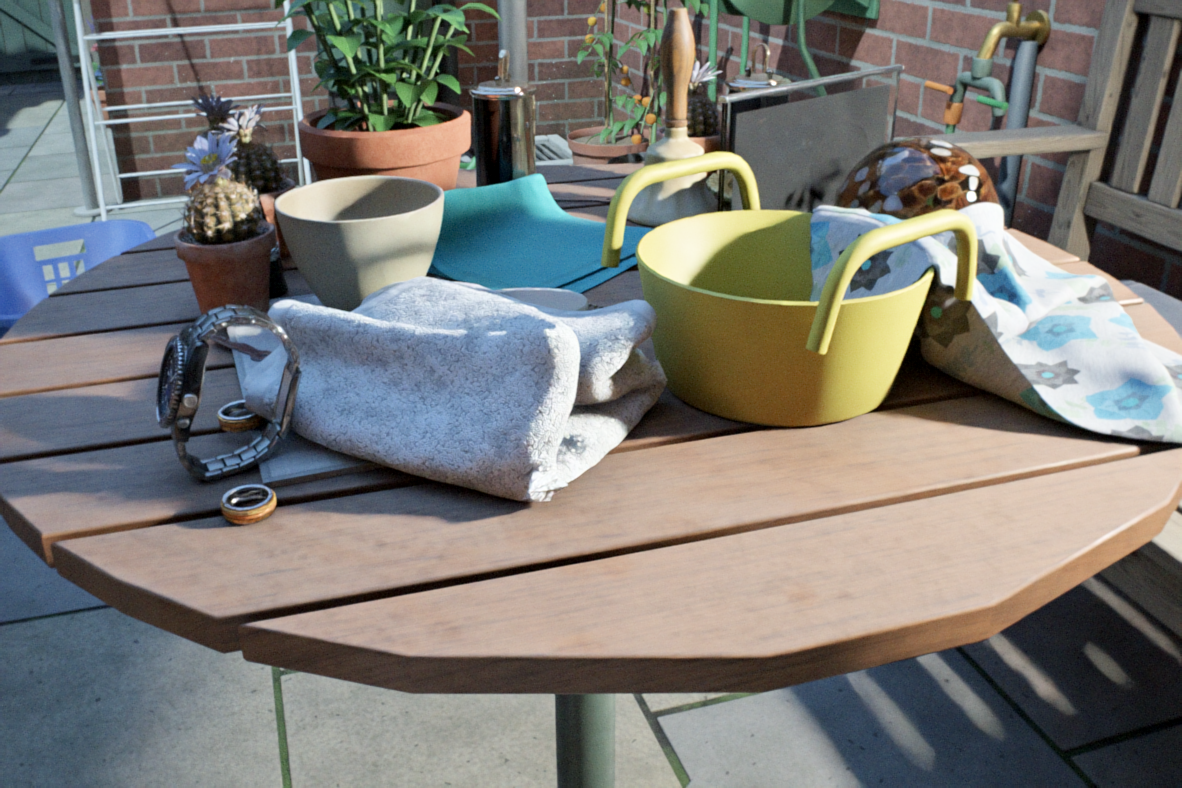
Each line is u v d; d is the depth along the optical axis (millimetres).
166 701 1394
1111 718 1343
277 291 701
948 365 559
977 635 402
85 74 3074
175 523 456
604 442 499
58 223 3417
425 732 1342
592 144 3318
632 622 391
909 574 415
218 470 488
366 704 1389
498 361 469
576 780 841
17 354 623
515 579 416
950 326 548
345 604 410
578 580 415
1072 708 1361
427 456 470
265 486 466
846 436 519
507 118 833
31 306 2423
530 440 454
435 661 376
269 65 3605
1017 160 1857
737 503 465
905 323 516
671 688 380
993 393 560
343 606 402
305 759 1301
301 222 606
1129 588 999
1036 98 1815
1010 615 409
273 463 494
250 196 643
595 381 489
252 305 652
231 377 589
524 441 454
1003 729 1330
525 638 384
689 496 470
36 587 1624
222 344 621
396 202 689
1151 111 1496
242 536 445
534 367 457
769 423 526
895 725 1341
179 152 3631
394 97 3391
